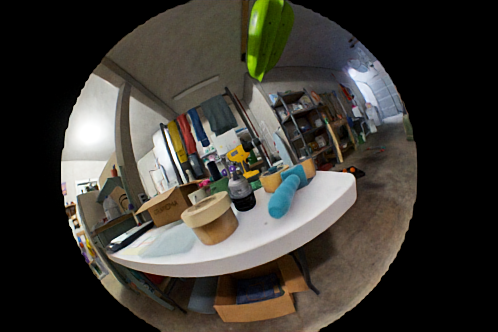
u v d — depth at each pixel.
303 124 1.945
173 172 2.474
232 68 1.610
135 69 0.551
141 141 2.313
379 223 0.236
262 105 2.162
